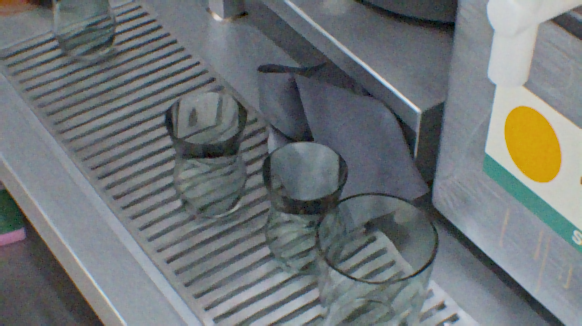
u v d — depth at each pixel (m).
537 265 0.689
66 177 0.822
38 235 1.697
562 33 0.584
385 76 0.781
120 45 0.899
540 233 0.673
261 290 0.705
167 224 0.748
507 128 0.657
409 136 0.781
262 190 0.774
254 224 0.749
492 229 0.716
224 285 0.708
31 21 0.970
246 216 0.755
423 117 0.758
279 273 0.716
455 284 0.747
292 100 0.762
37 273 1.639
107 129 0.821
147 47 0.897
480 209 0.719
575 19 0.567
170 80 0.865
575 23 0.568
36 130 0.849
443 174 0.740
